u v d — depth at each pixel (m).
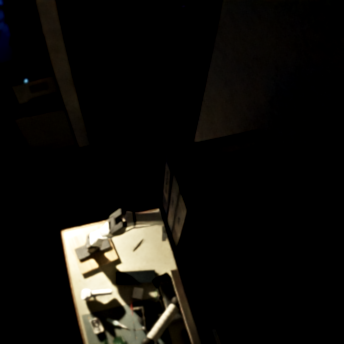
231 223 0.808
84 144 2.810
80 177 2.758
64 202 2.626
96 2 3.596
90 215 2.591
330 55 0.448
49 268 2.334
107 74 3.422
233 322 0.640
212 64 0.938
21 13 2.433
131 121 3.112
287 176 0.673
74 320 2.158
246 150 0.695
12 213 2.525
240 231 0.822
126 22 3.961
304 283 0.684
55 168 2.780
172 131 3.091
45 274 2.306
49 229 2.494
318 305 0.635
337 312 0.564
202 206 0.622
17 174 2.715
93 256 1.648
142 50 3.674
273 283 0.758
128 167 2.850
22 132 2.444
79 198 2.657
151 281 1.604
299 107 0.571
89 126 3.042
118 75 3.425
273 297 0.674
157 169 2.864
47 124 2.470
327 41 0.444
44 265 2.341
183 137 3.065
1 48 2.508
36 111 2.317
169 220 0.871
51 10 1.575
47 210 2.574
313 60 0.492
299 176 0.626
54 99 2.389
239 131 0.868
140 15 4.069
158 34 3.864
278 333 0.632
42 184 2.690
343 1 0.378
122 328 1.486
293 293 0.681
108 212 2.619
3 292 2.185
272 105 0.665
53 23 1.658
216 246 0.796
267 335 0.629
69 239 1.681
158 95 3.315
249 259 0.785
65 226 2.521
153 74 3.472
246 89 0.765
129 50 3.659
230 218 0.762
